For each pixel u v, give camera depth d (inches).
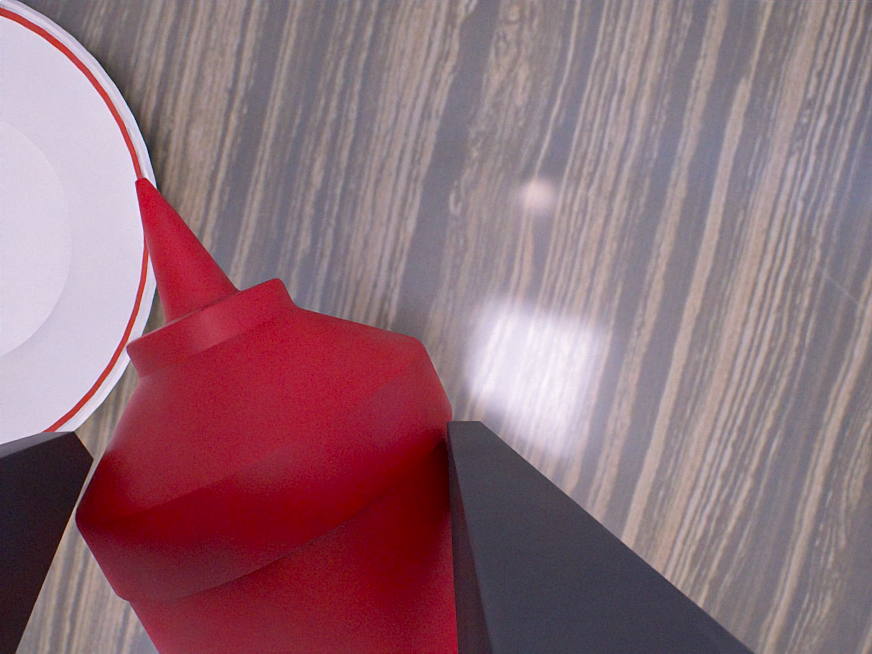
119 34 9.89
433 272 9.96
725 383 9.94
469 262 9.94
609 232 9.87
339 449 4.03
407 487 4.37
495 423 10.05
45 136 9.68
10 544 3.89
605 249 9.88
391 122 9.86
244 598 3.94
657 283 9.89
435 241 9.94
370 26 9.80
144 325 9.25
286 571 3.94
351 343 4.77
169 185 9.99
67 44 9.09
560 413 10.02
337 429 4.04
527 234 9.90
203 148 9.95
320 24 9.81
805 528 10.02
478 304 9.97
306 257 9.99
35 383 9.69
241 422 4.04
